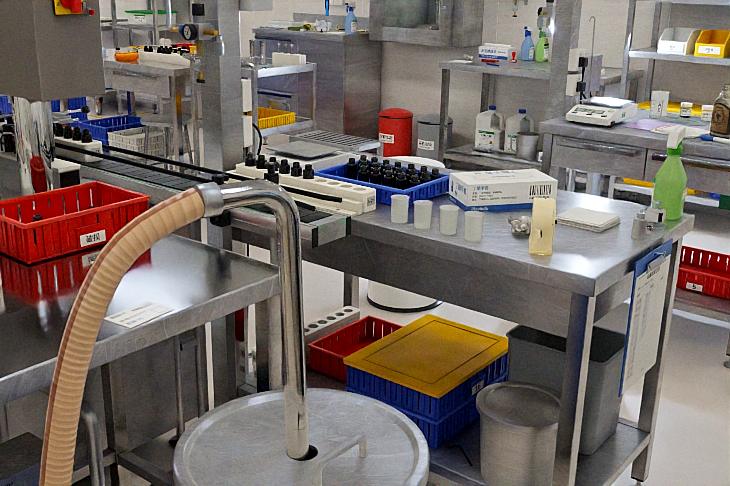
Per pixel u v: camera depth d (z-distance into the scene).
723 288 3.289
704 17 4.858
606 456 2.152
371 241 2.059
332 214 1.870
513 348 2.195
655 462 2.492
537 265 1.732
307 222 1.813
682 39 4.747
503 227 1.972
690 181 3.018
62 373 0.985
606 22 5.219
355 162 2.344
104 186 1.949
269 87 6.485
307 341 2.592
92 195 1.968
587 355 1.756
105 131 5.425
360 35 6.052
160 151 5.401
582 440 2.141
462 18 5.545
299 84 6.288
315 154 2.320
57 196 1.896
